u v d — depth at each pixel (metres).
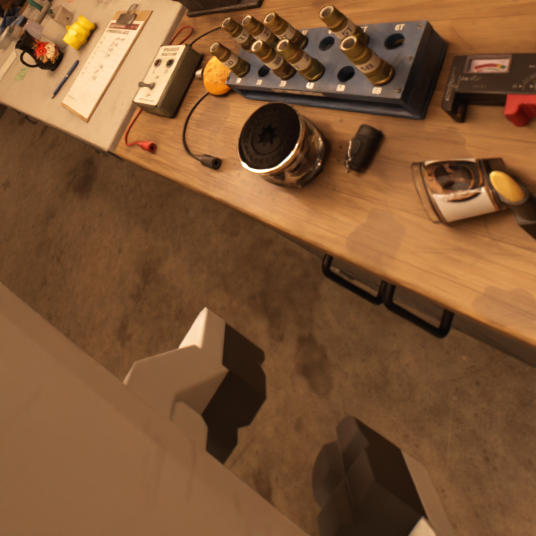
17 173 3.927
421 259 0.370
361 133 0.452
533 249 0.319
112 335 1.918
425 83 0.430
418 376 1.046
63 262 2.544
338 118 0.508
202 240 1.802
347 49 0.412
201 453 0.054
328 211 0.457
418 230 0.383
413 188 0.404
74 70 1.332
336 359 1.198
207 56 0.794
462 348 1.011
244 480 1.218
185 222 1.935
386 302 0.512
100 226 2.442
